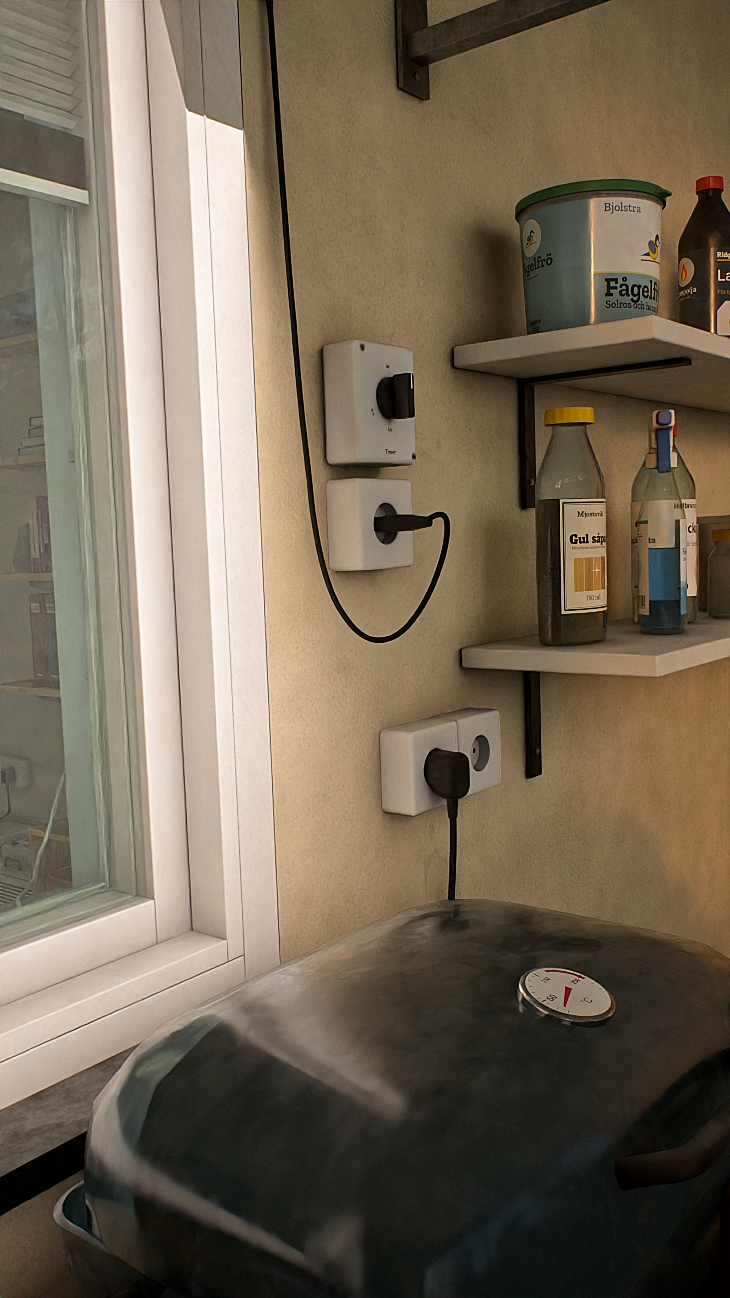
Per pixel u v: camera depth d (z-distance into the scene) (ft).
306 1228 1.851
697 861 5.851
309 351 3.349
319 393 3.391
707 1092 2.293
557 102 4.442
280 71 3.210
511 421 4.258
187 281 3.002
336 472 3.467
